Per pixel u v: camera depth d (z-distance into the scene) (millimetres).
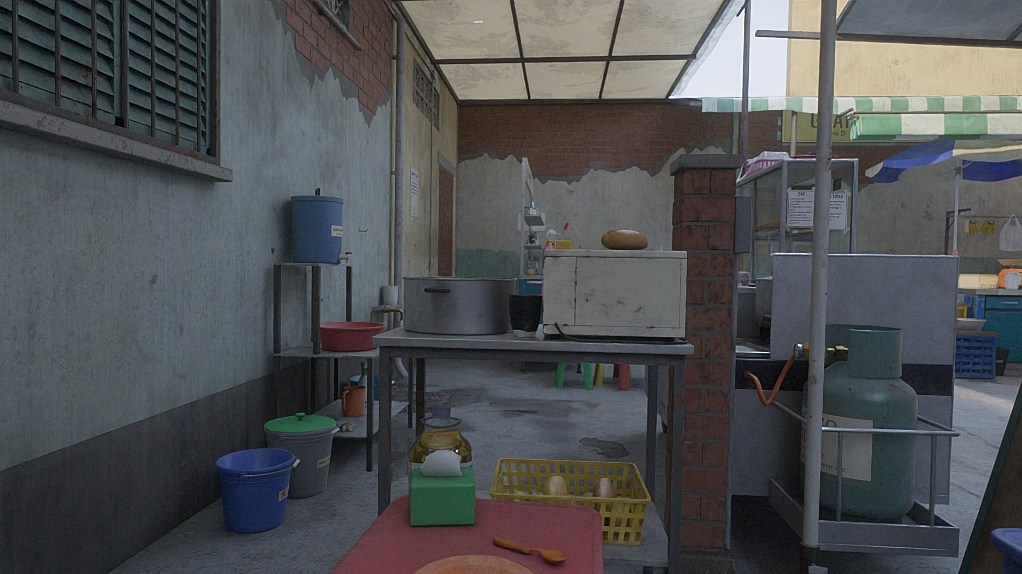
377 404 3508
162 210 2078
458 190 7848
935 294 1995
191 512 2279
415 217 5694
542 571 984
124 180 1895
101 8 1768
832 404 1776
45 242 1609
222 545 2056
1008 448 1578
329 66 3529
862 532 1700
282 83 2946
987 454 3260
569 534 1123
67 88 1654
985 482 2816
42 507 1616
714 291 1882
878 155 7393
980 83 15472
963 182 7325
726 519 1937
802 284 2030
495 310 1587
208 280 2359
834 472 1773
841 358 1962
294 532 2165
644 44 5706
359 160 4088
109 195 1833
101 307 1810
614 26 5373
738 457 2065
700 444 1902
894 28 4359
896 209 7400
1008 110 5500
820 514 1840
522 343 1462
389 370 1510
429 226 6309
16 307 1527
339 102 3701
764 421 2054
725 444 1893
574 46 5730
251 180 2670
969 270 7351
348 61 3838
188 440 2252
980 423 3945
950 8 4083
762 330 2626
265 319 2824
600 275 1470
